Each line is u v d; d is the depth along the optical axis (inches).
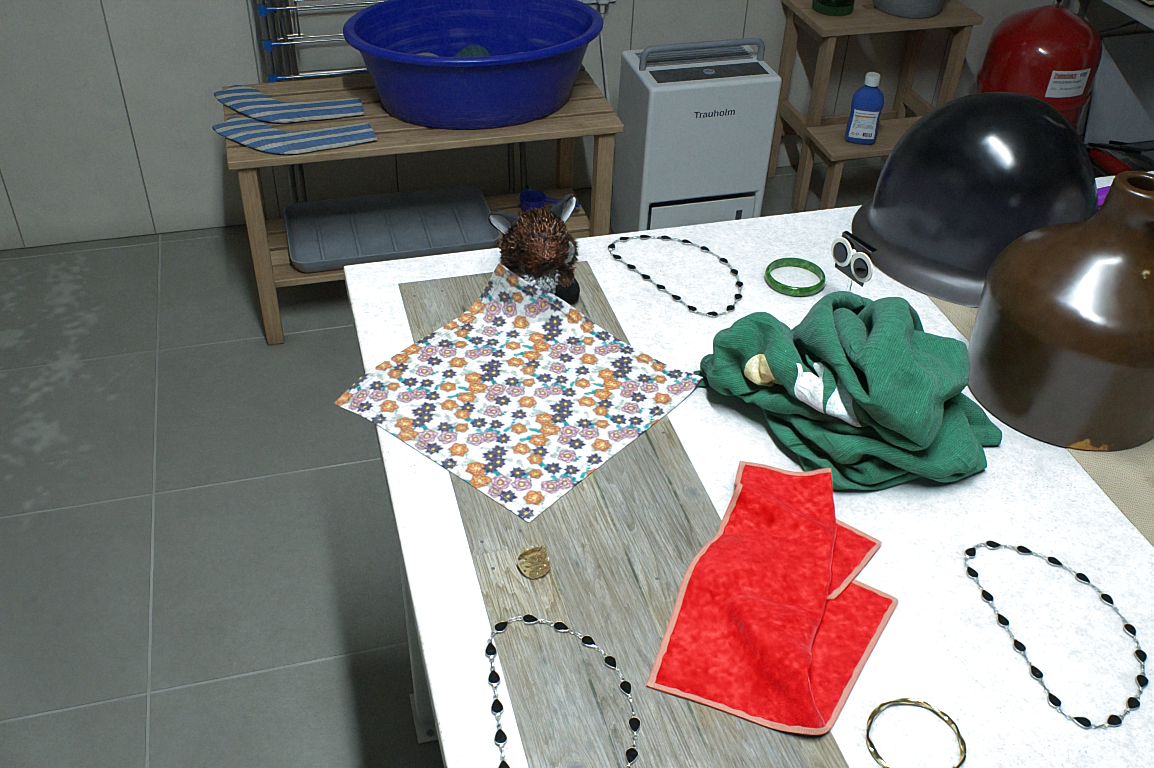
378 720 66.90
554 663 32.25
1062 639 33.52
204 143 104.51
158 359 93.54
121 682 68.46
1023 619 34.07
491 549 35.63
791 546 35.52
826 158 108.05
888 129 109.53
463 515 36.77
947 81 111.33
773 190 119.46
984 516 37.49
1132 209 37.15
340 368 93.29
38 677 68.56
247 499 81.02
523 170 108.83
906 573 35.39
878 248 49.90
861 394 36.69
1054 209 45.76
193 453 84.65
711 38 111.64
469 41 96.73
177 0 96.02
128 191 105.44
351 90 94.40
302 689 68.45
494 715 30.85
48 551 76.55
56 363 92.73
